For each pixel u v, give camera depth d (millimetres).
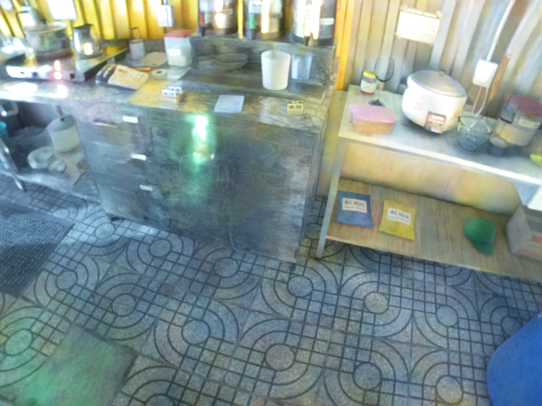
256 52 1654
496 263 1530
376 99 1515
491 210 1861
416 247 1618
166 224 1754
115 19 1767
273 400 1228
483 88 1454
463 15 1277
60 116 2306
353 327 1495
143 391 1215
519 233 1538
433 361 1341
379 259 1810
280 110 1262
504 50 1308
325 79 1410
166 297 1583
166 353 1360
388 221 1716
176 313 1520
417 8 1309
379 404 1205
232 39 1391
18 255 1690
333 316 1541
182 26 1692
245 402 1217
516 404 1059
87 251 1761
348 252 1845
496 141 1227
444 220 1771
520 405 1043
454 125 1273
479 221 1627
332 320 1524
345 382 1288
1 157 1985
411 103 1287
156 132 1362
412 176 1897
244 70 1580
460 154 1195
